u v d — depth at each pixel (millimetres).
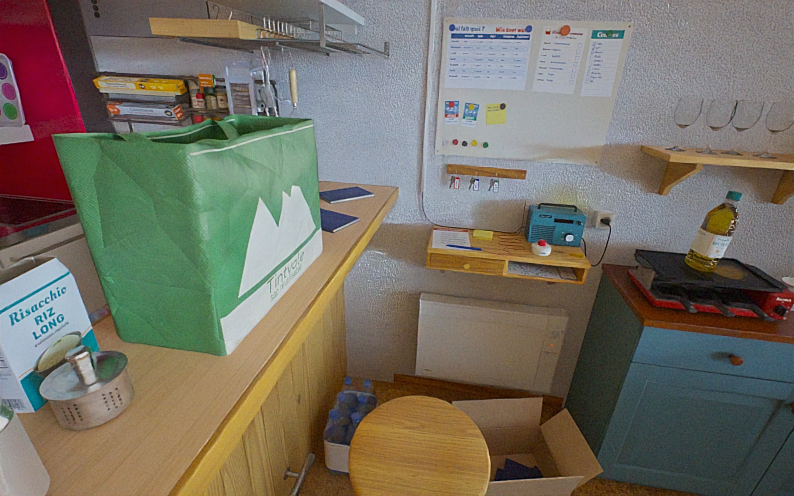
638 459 1430
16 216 1605
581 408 1660
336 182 1589
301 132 779
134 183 480
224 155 528
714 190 1390
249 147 599
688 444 1366
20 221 1555
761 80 1236
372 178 1572
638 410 1348
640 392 1307
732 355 1192
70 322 512
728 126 1302
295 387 1324
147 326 576
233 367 555
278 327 649
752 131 1297
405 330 1857
